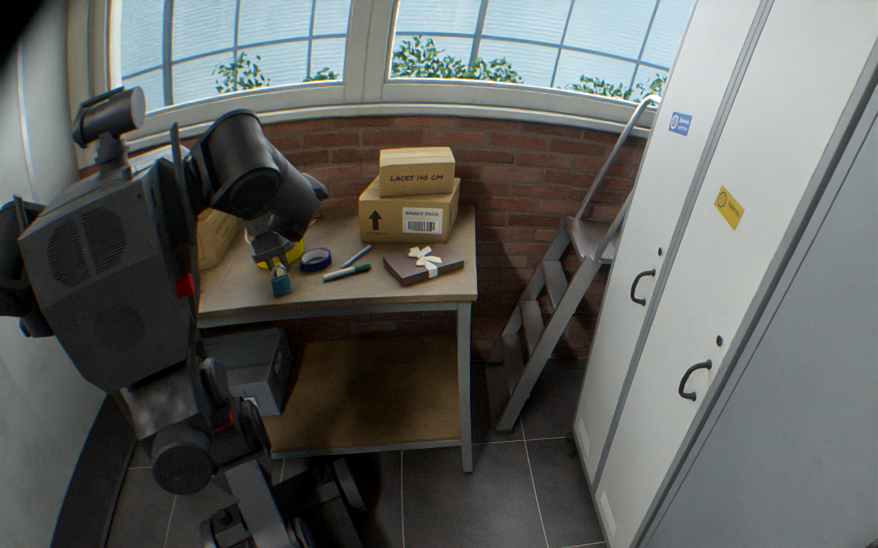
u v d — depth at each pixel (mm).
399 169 985
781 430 703
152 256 283
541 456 1772
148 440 394
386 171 968
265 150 408
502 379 1984
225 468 794
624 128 1401
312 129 984
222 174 369
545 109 1303
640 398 1196
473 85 1156
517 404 1698
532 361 1580
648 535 1211
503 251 1655
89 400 739
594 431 1582
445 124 1189
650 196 1066
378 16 828
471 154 1308
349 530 1142
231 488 798
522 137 1333
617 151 1413
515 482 1653
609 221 1722
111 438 873
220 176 371
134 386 378
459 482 1572
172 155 298
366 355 1541
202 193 361
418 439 1386
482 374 1966
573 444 1863
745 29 653
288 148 984
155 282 307
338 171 1136
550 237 1683
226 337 1160
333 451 1266
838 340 582
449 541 1408
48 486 494
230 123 356
